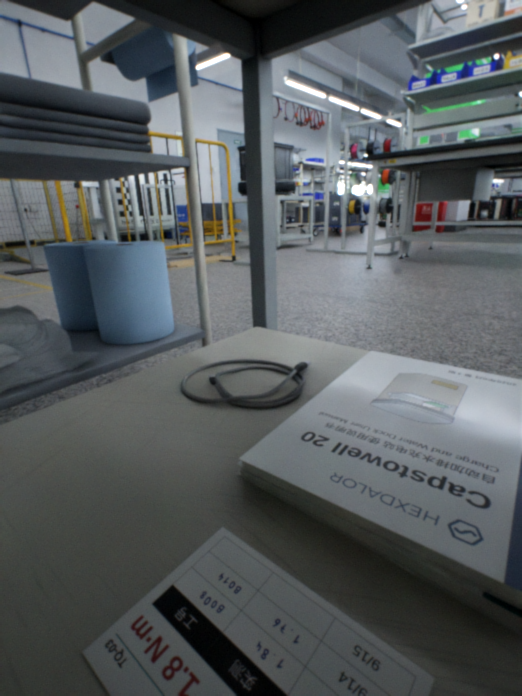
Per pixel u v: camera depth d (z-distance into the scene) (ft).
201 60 18.696
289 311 5.564
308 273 8.794
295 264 10.321
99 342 2.878
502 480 0.894
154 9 1.534
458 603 0.699
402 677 0.591
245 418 1.353
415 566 0.757
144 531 0.886
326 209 12.515
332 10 1.715
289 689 0.582
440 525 0.775
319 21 1.765
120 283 2.636
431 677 0.590
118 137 2.551
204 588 0.743
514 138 6.564
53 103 2.210
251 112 2.118
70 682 0.603
